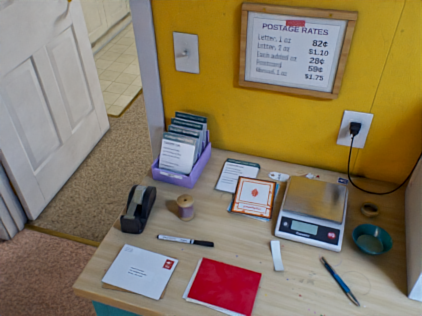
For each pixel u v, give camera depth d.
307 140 1.216
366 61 1.015
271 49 1.058
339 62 1.019
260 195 1.176
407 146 1.128
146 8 1.097
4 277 2.062
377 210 1.117
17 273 2.075
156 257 1.031
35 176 2.242
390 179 1.213
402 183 1.126
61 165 2.450
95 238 2.216
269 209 1.138
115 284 0.979
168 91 1.266
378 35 0.970
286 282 0.977
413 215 1.038
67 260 2.120
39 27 2.077
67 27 2.287
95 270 1.014
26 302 1.960
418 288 0.962
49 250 2.169
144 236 1.085
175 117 1.268
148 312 0.944
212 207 1.155
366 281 0.978
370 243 1.052
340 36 0.986
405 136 1.111
